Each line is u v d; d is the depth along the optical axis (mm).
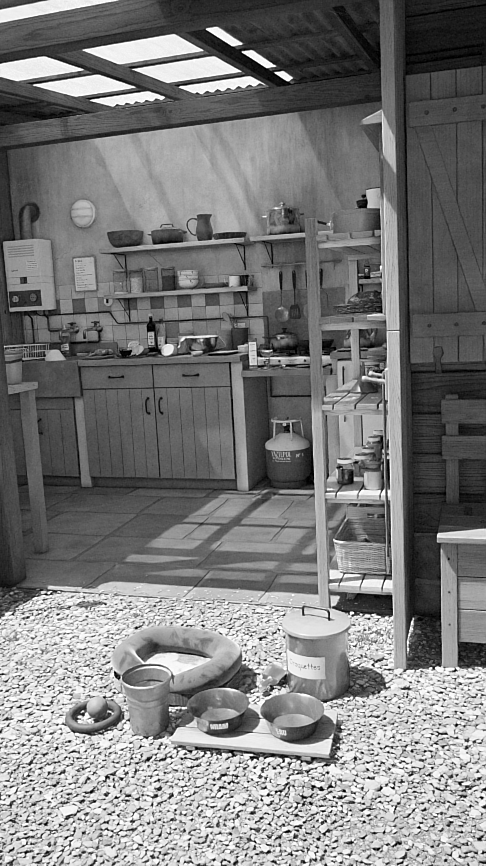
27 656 2742
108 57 4018
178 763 2031
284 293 5288
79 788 1943
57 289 5811
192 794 1898
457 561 2412
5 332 5725
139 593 3271
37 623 3020
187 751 2097
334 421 4749
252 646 2733
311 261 2755
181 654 2565
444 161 2533
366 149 4978
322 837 1727
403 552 2409
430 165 2531
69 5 3059
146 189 5471
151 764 2046
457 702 2263
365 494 2837
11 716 2327
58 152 5628
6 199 5743
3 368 3368
